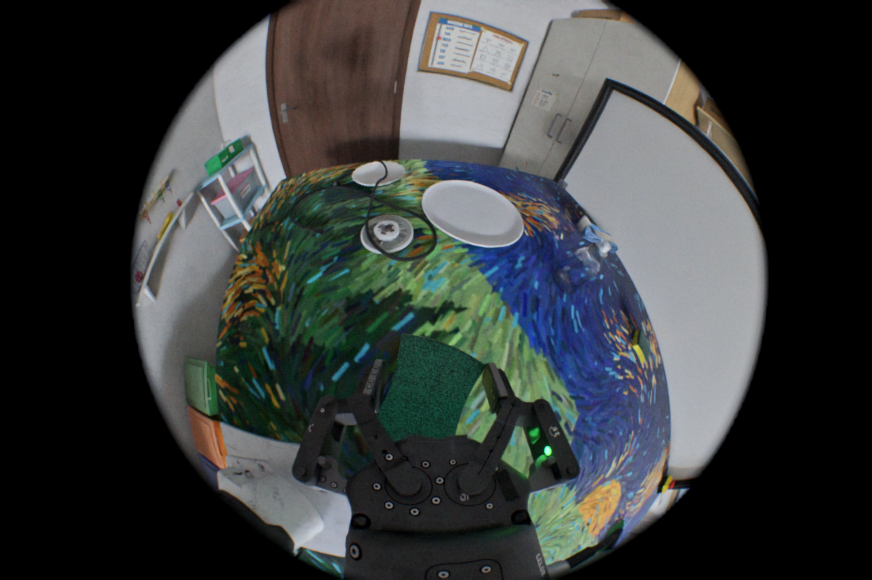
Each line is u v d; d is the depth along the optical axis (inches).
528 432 3.23
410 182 18.81
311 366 7.91
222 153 10.73
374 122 34.43
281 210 13.47
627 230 19.13
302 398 6.72
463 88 30.75
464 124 41.00
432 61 22.22
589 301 14.71
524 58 21.33
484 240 15.13
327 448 1.99
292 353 7.89
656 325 14.77
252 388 5.54
